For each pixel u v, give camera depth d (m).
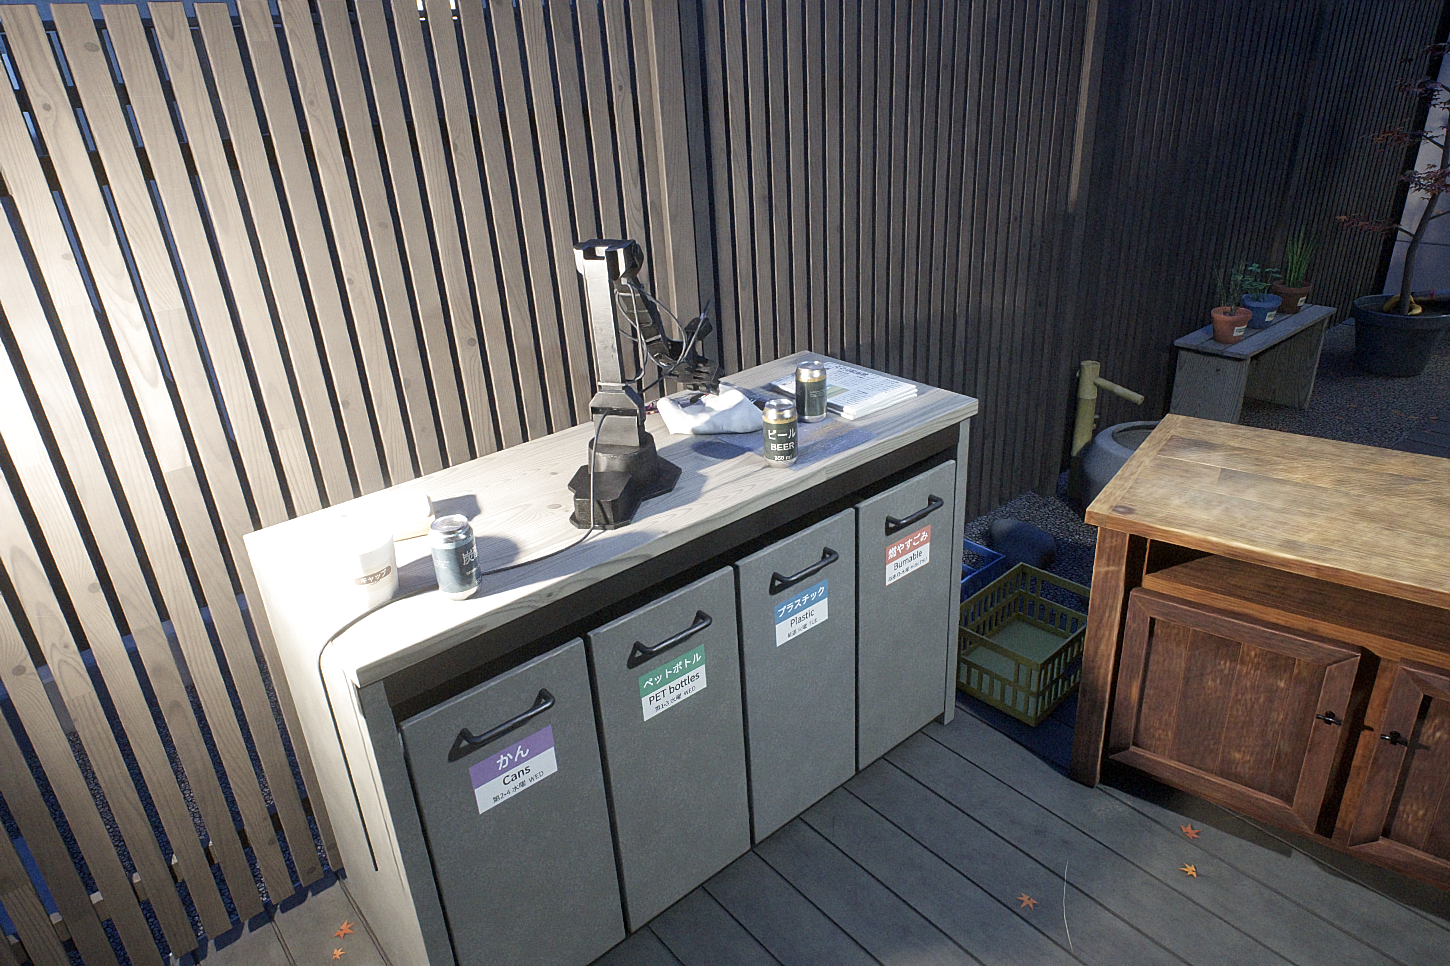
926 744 2.420
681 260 2.182
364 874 1.856
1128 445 3.227
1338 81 4.176
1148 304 3.700
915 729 2.385
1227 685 1.983
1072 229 3.176
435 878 1.632
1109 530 1.984
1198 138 3.564
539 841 1.670
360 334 1.787
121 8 1.428
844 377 2.222
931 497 2.116
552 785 1.650
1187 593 1.982
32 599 1.578
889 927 1.944
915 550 2.151
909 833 2.163
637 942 1.948
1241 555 1.817
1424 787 1.826
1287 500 1.956
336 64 1.630
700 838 1.958
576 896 1.771
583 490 1.672
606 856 1.792
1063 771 2.312
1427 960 1.827
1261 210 4.097
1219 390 3.764
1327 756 1.898
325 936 2.010
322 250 1.701
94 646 1.657
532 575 1.524
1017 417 3.347
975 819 2.191
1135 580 2.040
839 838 2.160
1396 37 4.430
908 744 2.423
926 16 2.490
